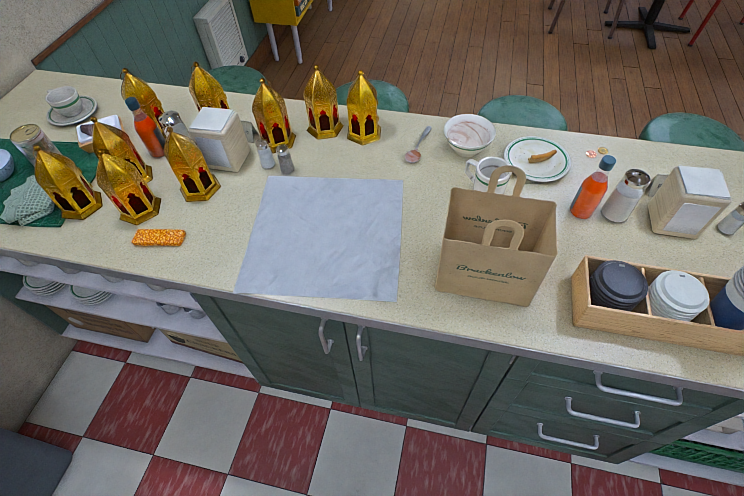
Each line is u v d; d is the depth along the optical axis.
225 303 1.100
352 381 1.365
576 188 1.118
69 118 1.334
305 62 3.147
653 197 1.048
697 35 3.060
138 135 1.170
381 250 1.020
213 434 1.666
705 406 0.968
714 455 1.363
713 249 0.996
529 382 1.063
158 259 1.024
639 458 1.461
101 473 1.597
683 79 2.899
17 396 1.667
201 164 1.075
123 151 1.085
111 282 1.311
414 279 0.972
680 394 0.894
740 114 2.674
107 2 1.762
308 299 0.950
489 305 0.929
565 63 3.047
